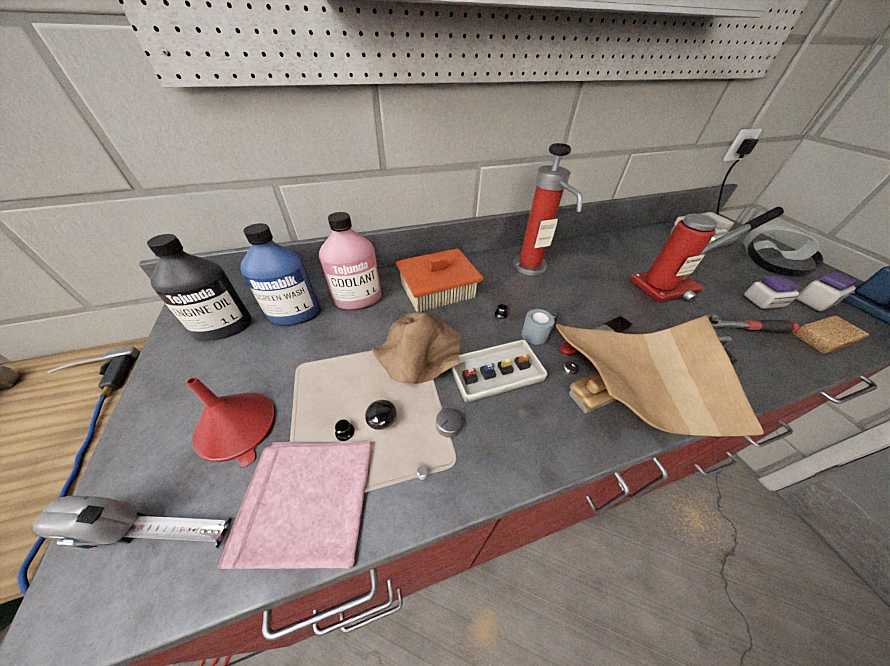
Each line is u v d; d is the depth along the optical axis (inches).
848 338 24.21
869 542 40.90
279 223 26.11
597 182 33.58
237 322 23.98
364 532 15.23
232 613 13.06
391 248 30.24
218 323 22.98
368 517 15.70
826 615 39.81
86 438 21.78
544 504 22.15
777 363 23.69
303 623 15.42
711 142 34.73
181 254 20.06
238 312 23.76
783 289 26.95
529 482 17.09
